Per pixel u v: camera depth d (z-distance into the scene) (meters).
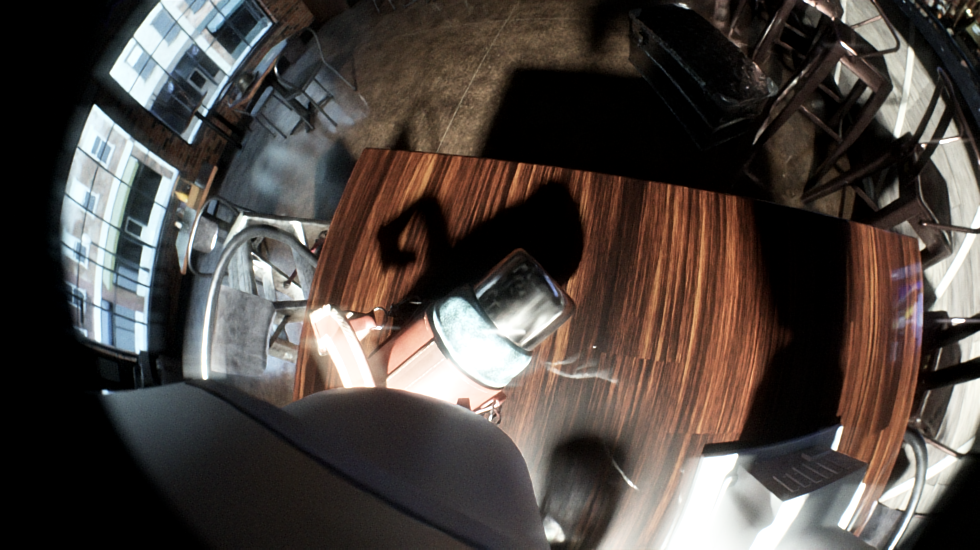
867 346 0.135
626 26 1.706
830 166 0.906
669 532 0.114
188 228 0.753
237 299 0.284
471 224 0.263
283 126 2.123
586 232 0.243
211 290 0.226
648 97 1.415
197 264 1.735
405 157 0.312
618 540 0.120
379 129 1.669
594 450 0.168
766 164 1.156
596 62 1.579
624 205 0.247
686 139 1.280
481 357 0.145
